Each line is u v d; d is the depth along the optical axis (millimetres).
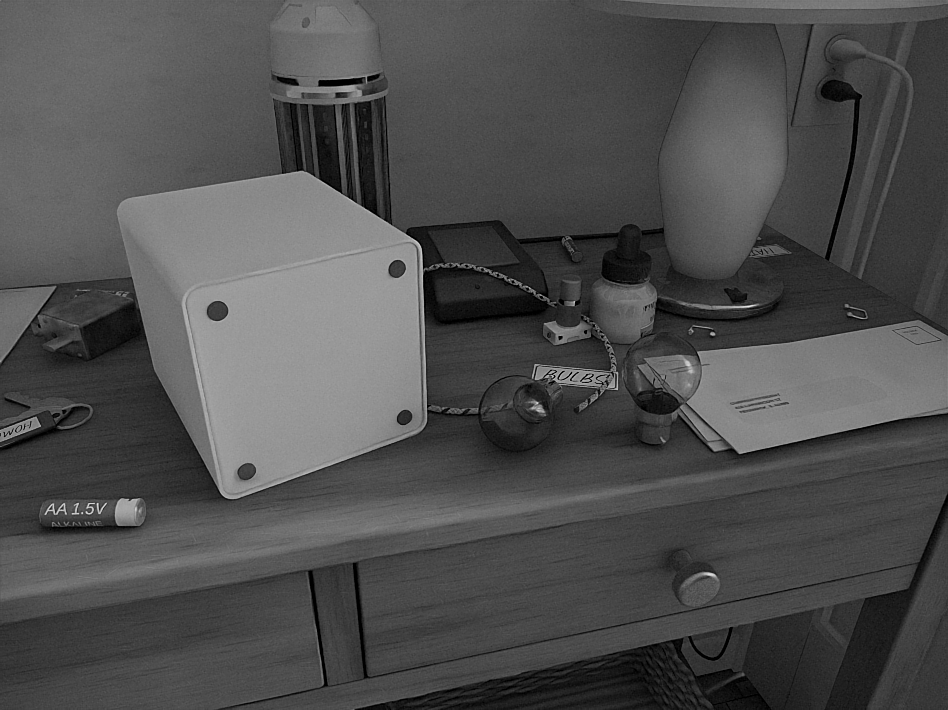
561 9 690
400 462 446
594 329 574
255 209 448
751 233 605
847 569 556
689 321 608
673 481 434
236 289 366
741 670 1256
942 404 491
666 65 740
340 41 536
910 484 525
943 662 858
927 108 759
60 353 558
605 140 762
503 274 607
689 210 596
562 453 455
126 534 392
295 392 410
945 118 742
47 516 388
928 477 527
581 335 579
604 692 1021
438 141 720
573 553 475
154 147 661
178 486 426
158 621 419
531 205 776
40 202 660
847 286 670
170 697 449
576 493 423
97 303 565
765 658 1170
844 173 852
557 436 470
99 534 392
